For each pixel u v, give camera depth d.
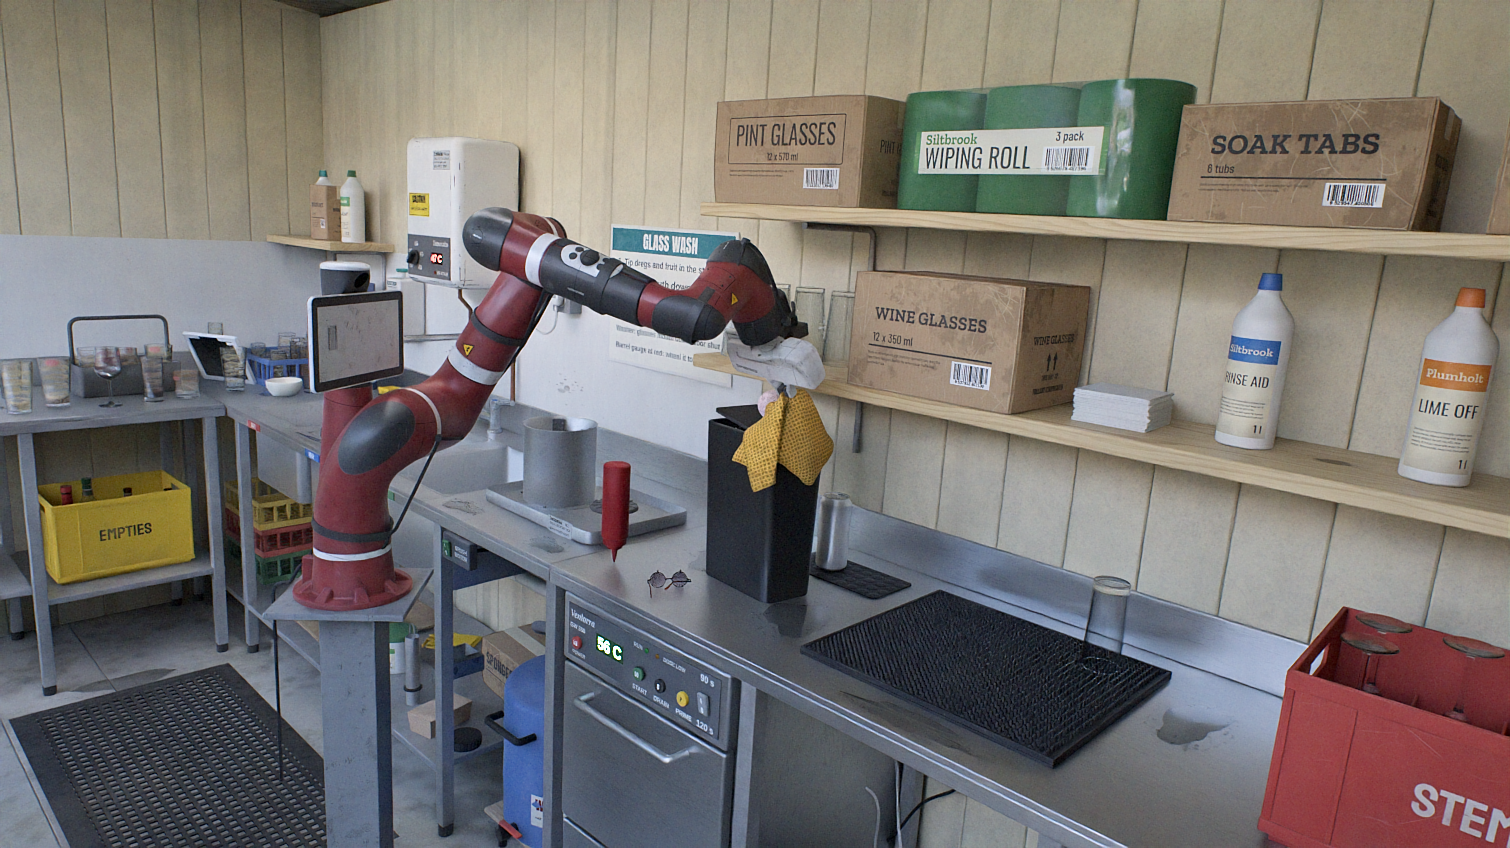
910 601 1.833
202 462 3.788
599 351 2.749
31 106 3.199
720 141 1.951
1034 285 1.597
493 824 2.447
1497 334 1.324
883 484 2.096
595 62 2.627
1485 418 1.343
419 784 2.706
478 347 1.807
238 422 3.236
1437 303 1.368
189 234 3.606
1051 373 1.647
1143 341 1.666
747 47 2.234
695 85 2.367
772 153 1.859
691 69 2.370
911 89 1.937
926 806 2.106
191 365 3.680
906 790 2.063
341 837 1.861
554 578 1.947
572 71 2.702
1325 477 1.259
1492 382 1.334
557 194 2.814
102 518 3.150
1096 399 1.534
